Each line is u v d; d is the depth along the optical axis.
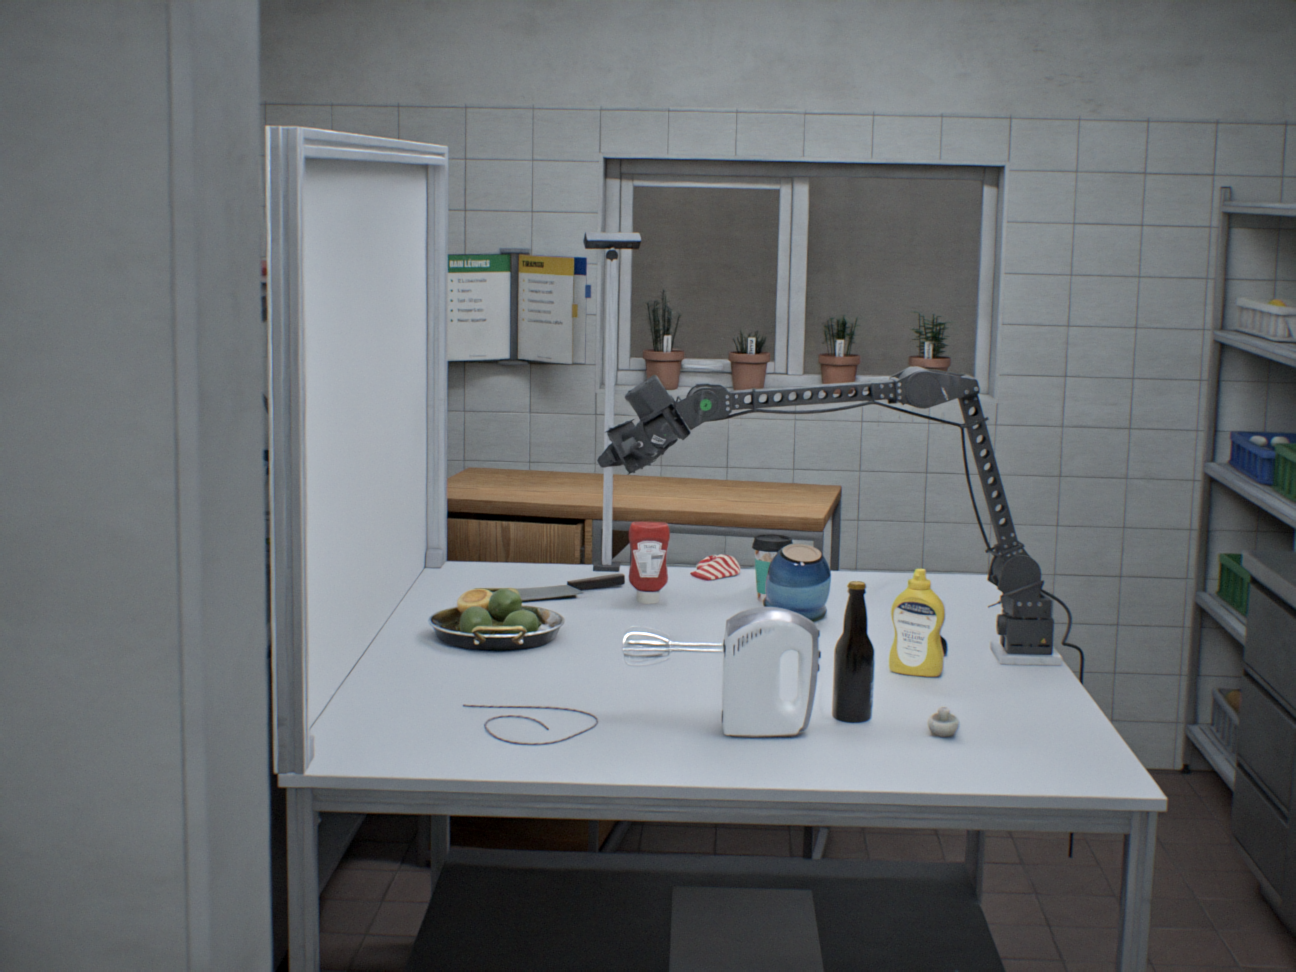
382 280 3.489
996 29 5.398
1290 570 4.363
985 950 3.785
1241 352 5.514
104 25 0.851
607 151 5.507
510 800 2.701
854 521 5.651
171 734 0.905
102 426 0.881
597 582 3.943
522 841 4.823
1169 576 5.633
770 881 4.140
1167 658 5.674
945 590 4.008
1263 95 5.392
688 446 5.638
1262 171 5.427
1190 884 4.784
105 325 0.874
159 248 0.866
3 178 0.865
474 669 3.288
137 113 0.857
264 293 4.632
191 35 0.850
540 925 3.869
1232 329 5.505
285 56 5.507
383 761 2.761
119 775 0.909
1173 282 5.491
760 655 2.878
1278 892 4.292
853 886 4.120
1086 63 5.401
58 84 0.856
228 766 0.946
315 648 2.947
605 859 4.254
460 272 5.454
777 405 3.324
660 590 3.953
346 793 2.706
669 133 5.490
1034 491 5.610
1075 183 5.459
